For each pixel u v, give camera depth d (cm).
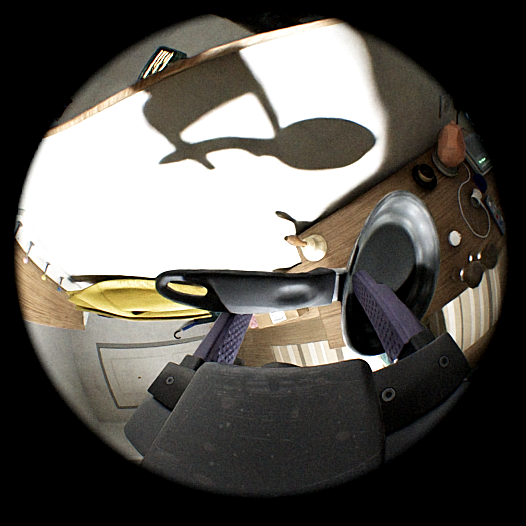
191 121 10.8
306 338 114.6
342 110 11.7
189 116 10.0
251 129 14.3
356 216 32.9
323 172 24.5
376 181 28.9
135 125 7.3
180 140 12.6
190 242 34.9
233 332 8.2
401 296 13.5
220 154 16.8
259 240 45.0
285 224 40.2
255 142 16.4
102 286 29.3
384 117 10.7
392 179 24.6
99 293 27.7
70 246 13.3
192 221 28.1
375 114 10.8
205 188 21.7
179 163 15.7
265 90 9.2
